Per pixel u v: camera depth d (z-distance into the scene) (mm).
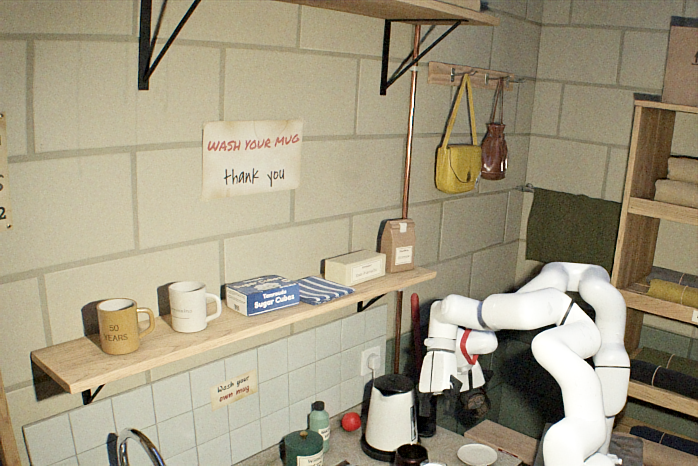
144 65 1178
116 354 1146
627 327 2328
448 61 2030
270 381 1695
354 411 2030
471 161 2081
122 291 1274
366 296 1657
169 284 1373
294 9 1469
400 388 1803
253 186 1508
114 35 1111
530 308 1393
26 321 1097
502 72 2279
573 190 2544
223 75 1357
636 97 2321
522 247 2729
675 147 2281
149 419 1385
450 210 2250
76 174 1124
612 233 2399
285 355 1723
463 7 1565
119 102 1162
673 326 2431
